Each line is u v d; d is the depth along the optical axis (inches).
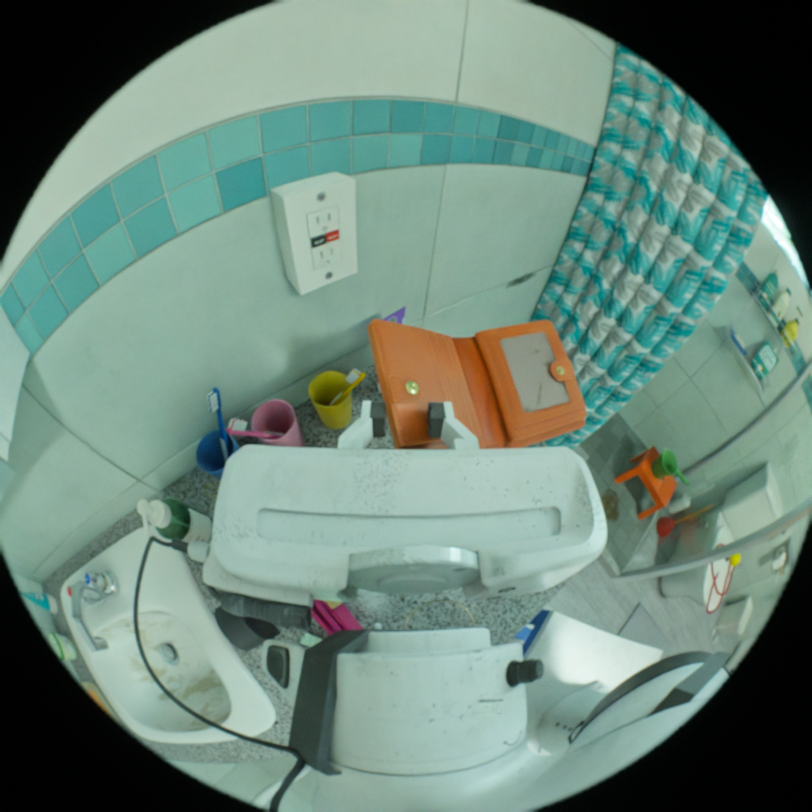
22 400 4.66
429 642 3.07
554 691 11.31
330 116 7.33
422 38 4.82
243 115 5.49
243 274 11.05
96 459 10.52
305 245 10.35
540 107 10.37
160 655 12.48
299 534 4.78
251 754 6.81
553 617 14.45
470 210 16.03
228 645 11.63
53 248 3.34
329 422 18.82
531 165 14.92
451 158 11.98
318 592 4.32
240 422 12.50
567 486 5.42
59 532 9.35
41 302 4.03
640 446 56.28
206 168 6.36
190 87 3.02
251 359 14.96
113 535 13.68
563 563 3.96
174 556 13.70
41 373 5.42
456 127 10.29
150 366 10.57
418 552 4.05
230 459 5.72
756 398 24.87
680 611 35.33
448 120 9.75
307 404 20.73
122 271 6.81
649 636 33.70
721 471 36.73
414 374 8.38
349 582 4.86
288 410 16.82
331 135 8.13
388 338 8.27
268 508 5.00
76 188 2.67
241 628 10.31
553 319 32.92
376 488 5.43
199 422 15.30
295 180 9.07
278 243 11.03
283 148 7.59
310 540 4.71
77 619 5.68
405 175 11.73
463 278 21.49
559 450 6.12
